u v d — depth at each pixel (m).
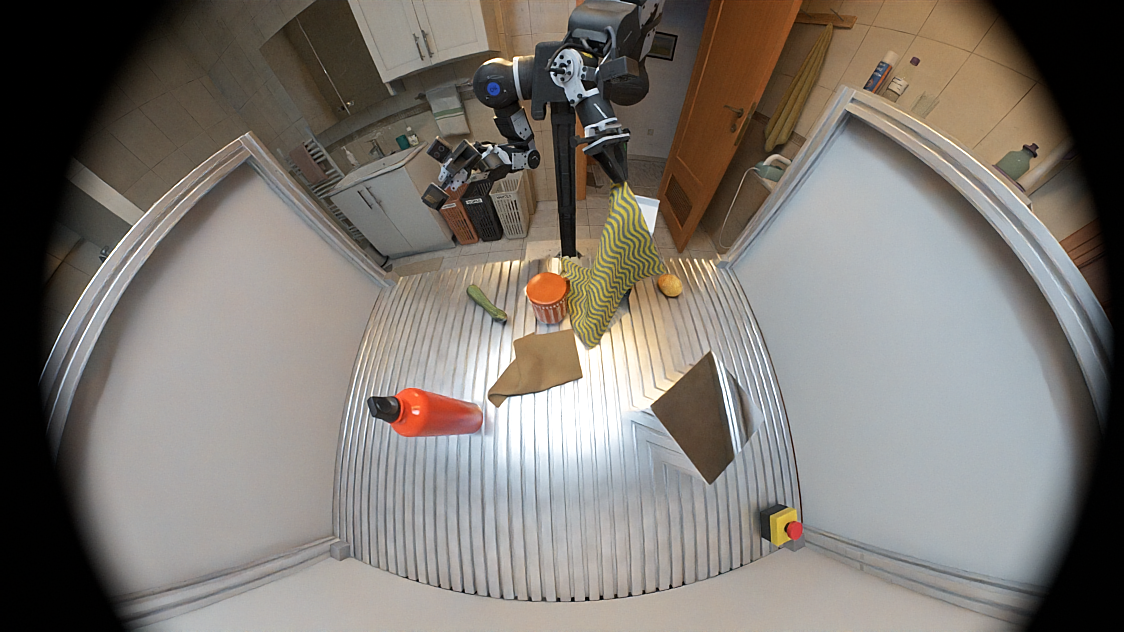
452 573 0.278
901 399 0.151
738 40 0.428
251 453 0.160
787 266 0.393
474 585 0.275
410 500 0.339
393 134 0.939
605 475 0.377
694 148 1.125
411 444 0.391
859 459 0.207
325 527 0.261
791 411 0.394
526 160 0.479
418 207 1.203
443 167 0.311
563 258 0.580
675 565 0.290
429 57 0.490
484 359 0.479
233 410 0.145
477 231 1.657
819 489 0.276
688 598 0.232
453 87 0.746
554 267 0.592
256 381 0.198
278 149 0.587
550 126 1.272
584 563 0.310
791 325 0.401
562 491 0.365
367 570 0.238
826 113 0.163
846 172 0.192
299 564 0.152
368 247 1.412
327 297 0.381
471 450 0.404
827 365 0.305
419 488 0.352
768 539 0.272
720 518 0.325
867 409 0.210
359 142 0.892
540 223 1.777
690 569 0.283
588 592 0.281
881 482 0.154
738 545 0.294
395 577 0.250
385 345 0.502
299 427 0.279
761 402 0.426
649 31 0.170
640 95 0.310
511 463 0.386
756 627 0.127
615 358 0.479
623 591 0.273
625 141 0.274
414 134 0.965
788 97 0.545
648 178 2.193
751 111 0.588
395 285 0.584
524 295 0.552
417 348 0.490
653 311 0.531
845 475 0.227
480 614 0.214
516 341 0.484
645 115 1.893
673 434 0.261
